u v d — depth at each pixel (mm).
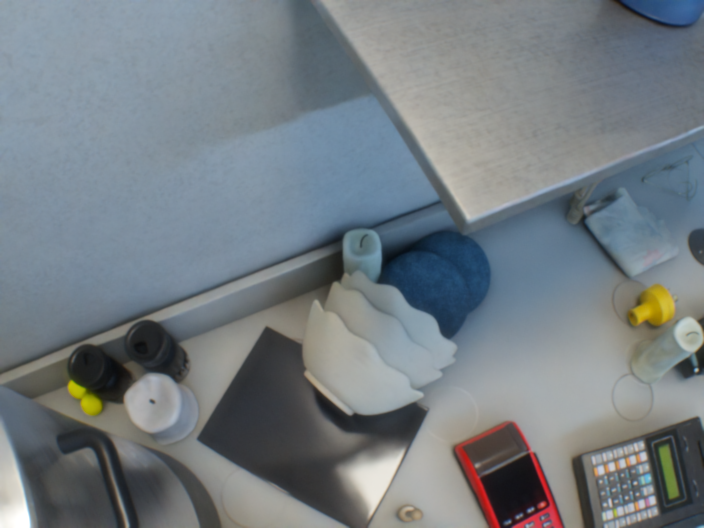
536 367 628
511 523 513
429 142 209
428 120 214
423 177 588
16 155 318
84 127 332
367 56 233
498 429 561
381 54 234
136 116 347
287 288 645
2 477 201
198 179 436
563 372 623
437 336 514
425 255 614
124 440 450
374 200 588
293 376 620
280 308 672
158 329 554
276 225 549
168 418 532
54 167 347
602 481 520
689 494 488
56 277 456
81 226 416
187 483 502
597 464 532
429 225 659
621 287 675
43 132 316
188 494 477
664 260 685
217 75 350
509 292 676
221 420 595
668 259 694
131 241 465
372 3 254
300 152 464
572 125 213
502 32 243
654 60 237
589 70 231
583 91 224
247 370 624
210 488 566
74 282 476
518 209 201
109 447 266
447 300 609
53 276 452
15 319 478
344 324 517
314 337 521
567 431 588
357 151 497
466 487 563
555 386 615
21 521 192
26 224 379
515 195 196
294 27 341
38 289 457
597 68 232
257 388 614
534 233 717
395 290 508
